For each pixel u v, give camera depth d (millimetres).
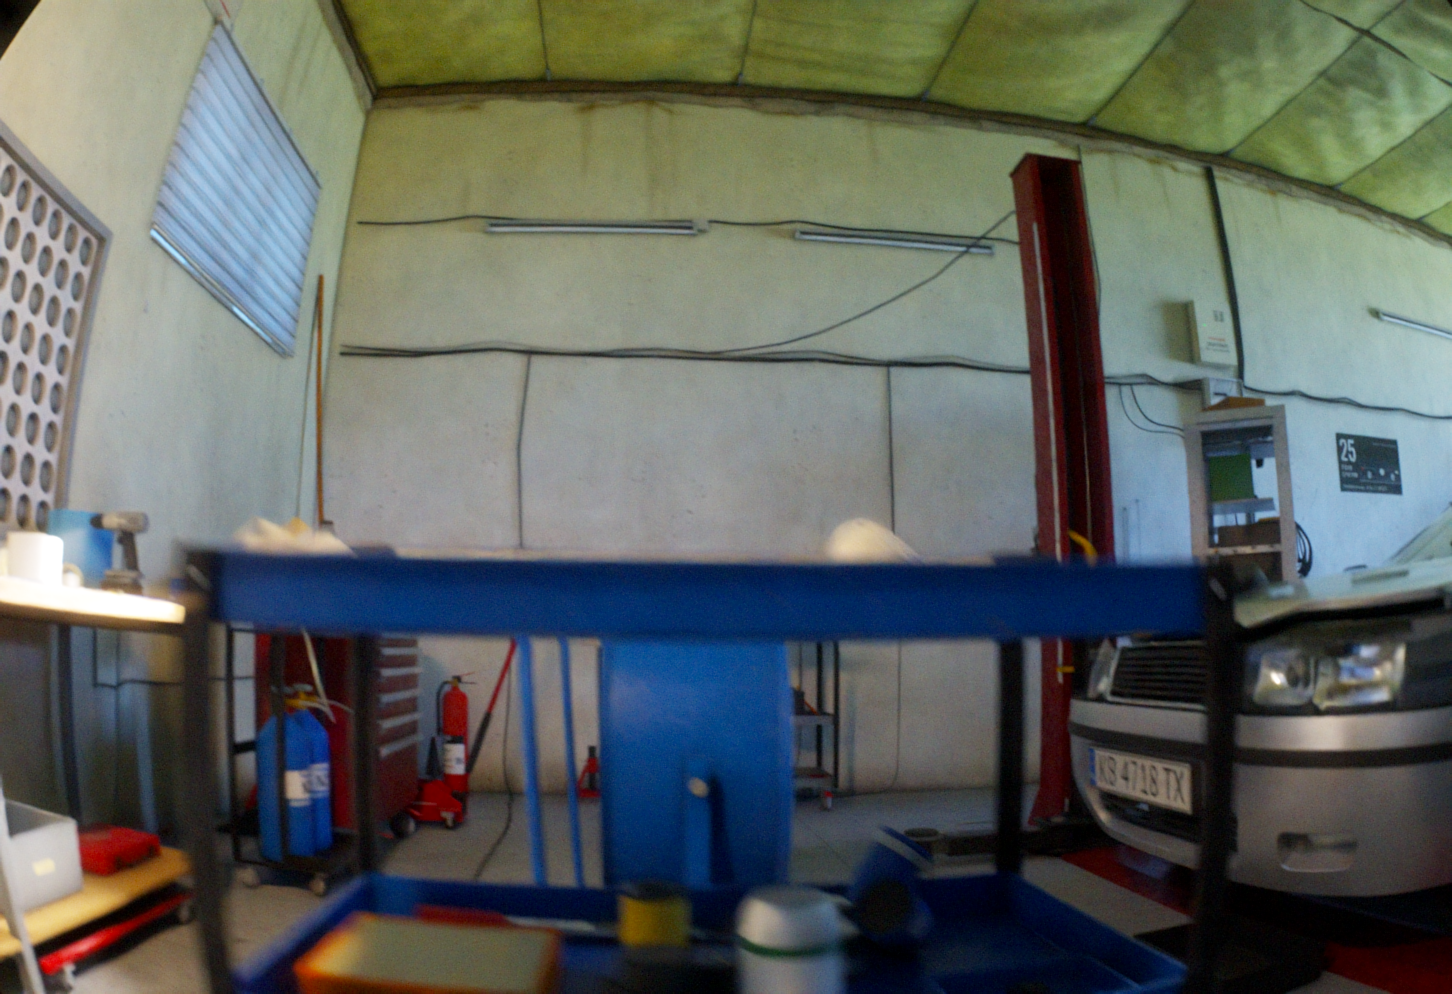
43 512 2244
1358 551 5518
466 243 5163
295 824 2513
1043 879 2909
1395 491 5619
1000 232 5505
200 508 3423
